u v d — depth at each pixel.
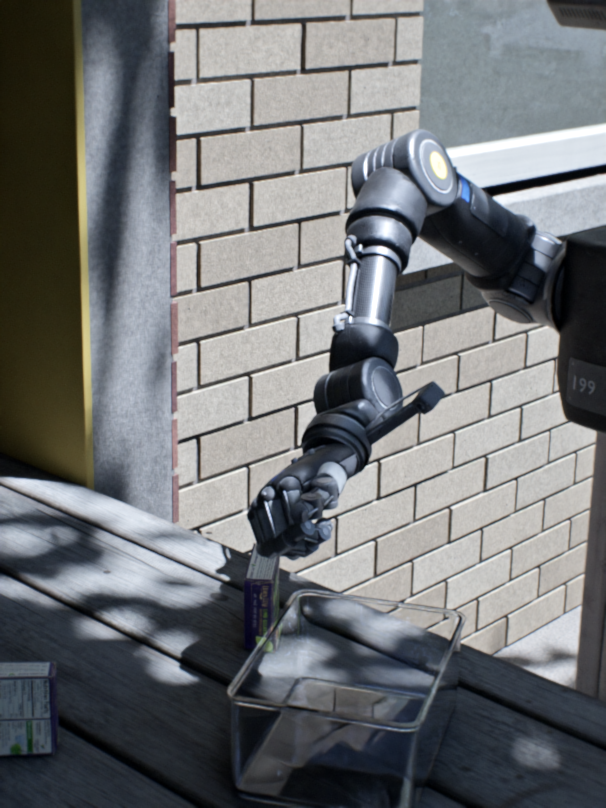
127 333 1.757
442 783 1.171
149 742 1.220
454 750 1.217
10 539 1.608
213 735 1.232
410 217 1.510
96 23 1.620
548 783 1.173
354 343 1.414
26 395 1.809
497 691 1.311
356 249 1.485
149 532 1.634
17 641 1.384
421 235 1.639
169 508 1.878
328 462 1.293
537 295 1.708
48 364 1.764
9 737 1.187
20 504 1.704
